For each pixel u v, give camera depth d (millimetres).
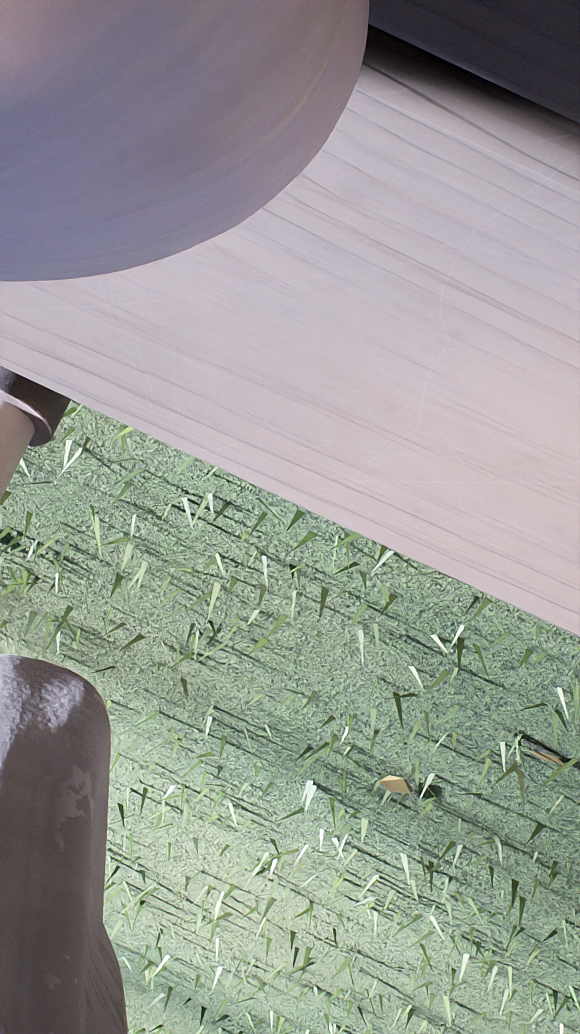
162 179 316
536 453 479
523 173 411
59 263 330
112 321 498
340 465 511
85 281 489
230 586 2524
